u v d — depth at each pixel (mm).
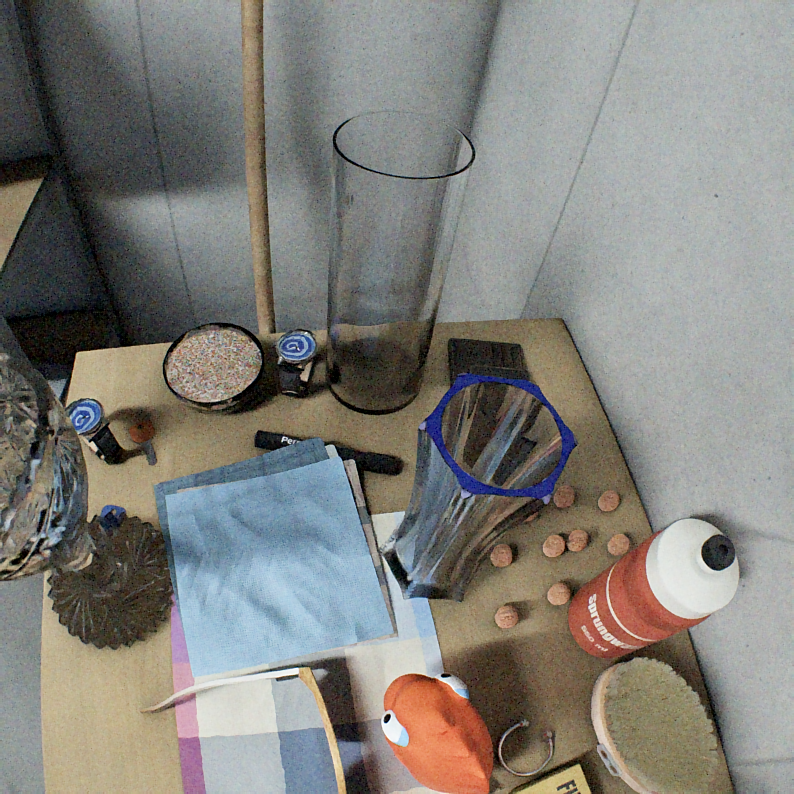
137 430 500
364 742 371
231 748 354
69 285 990
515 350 608
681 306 446
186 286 1072
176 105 750
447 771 281
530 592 458
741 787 354
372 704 389
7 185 685
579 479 531
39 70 628
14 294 966
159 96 729
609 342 570
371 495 496
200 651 390
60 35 596
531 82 656
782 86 288
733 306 382
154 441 498
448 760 280
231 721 366
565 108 586
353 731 375
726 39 325
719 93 350
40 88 636
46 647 372
